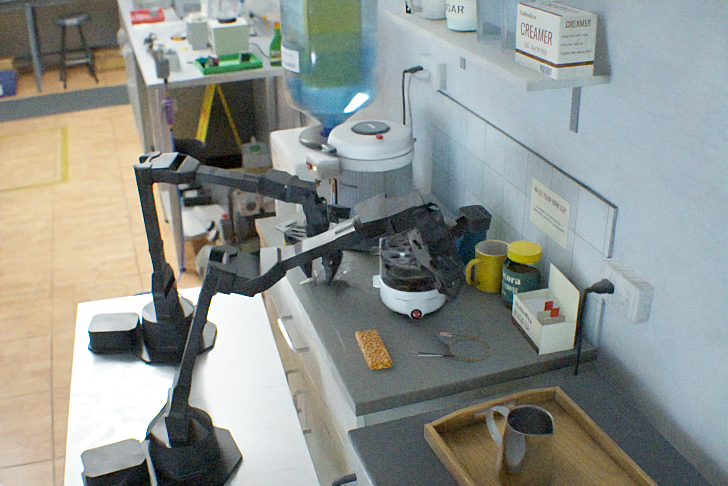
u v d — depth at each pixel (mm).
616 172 1436
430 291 1654
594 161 1498
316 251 1340
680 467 1257
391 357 1569
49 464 2526
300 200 1714
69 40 7099
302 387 1925
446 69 2063
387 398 1459
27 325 3284
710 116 1173
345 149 1862
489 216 1394
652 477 1240
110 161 4987
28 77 6991
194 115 4571
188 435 1470
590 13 1332
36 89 6606
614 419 1374
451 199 2147
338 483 1360
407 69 2117
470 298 1762
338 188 1928
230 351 1861
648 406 1449
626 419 1372
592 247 1532
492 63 1460
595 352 1585
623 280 1411
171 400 1417
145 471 1458
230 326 1956
